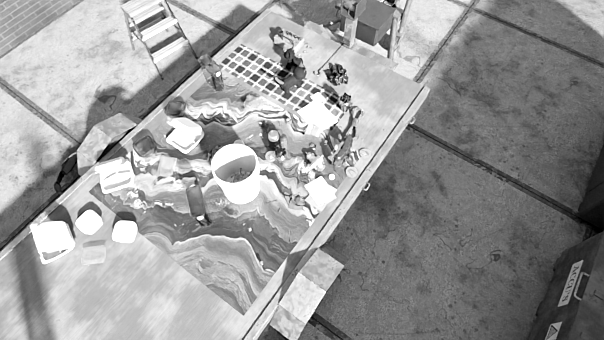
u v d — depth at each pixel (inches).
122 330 92.83
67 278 98.88
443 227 127.14
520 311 114.09
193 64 162.53
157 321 93.87
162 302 96.07
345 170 114.27
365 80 131.24
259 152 117.34
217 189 111.31
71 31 172.89
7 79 159.13
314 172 113.96
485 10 179.16
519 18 176.60
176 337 92.12
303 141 119.24
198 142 118.53
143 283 98.34
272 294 97.05
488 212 129.67
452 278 119.01
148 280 98.71
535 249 123.34
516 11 178.96
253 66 134.37
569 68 161.54
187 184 112.10
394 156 140.41
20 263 100.74
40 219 106.32
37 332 92.45
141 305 95.70
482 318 113.23
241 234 104.72
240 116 123.92
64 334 92.29
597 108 151.18
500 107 151.31
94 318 94.14
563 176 136.29
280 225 105.96
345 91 128.90
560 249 123.29
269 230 105.26
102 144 115.58
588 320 88.91
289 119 122.24
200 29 172.89
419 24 174.30
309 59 135.98
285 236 104.43
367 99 127.24
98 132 116.80
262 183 112.23
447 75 159.38
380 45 167.77
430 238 125.32
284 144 114.05
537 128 146.42
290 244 103.34
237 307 95.49
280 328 98.74
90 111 150.69
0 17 158.01
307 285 94.79
